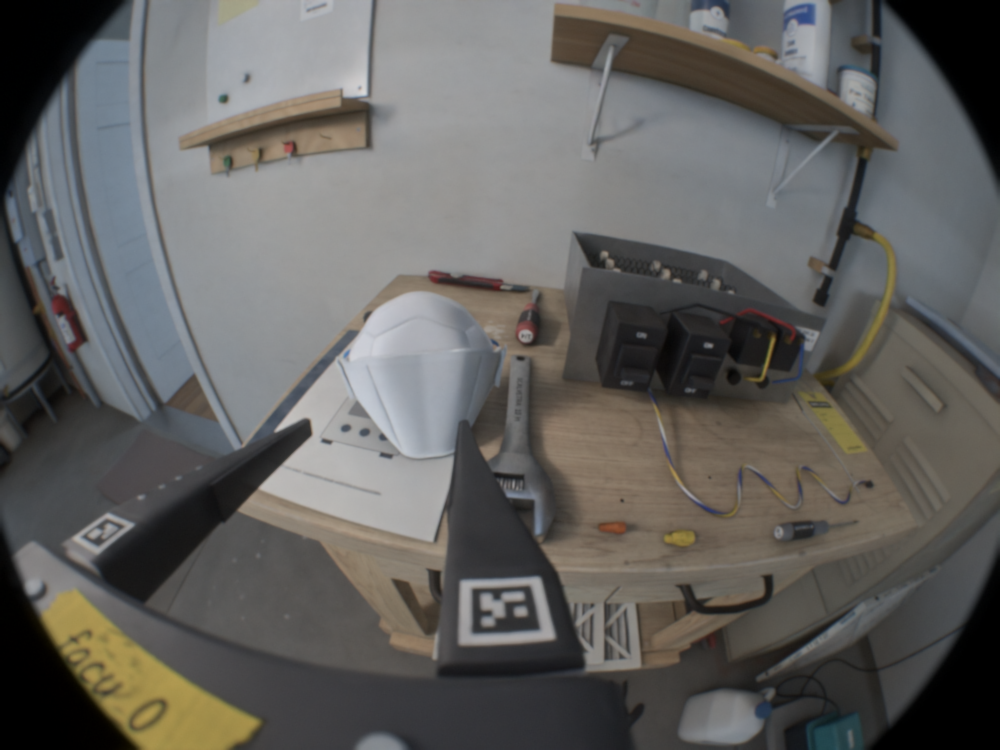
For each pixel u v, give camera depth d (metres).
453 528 0.078
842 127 0.268
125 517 0.052
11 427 0.693
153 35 0.300
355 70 0.437
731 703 0.453
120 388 1.106
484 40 0.412
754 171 0.474
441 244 0.639
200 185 0.569
